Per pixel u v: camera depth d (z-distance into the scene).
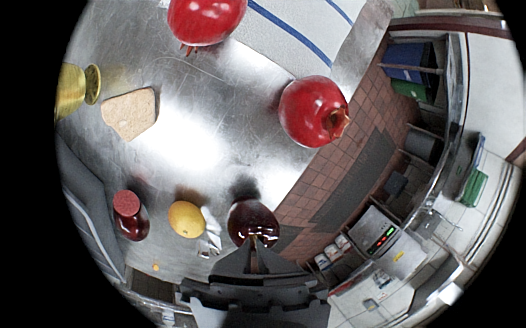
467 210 0.914
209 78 0.176
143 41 0.113
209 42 0.121
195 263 0.250
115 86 0.105
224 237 0.258
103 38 0.062
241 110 0.206
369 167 1.930
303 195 1.570
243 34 0.174
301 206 1.618
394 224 1.607
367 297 1.292
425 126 2.435
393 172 2.387
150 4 0.094
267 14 0.176
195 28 0.094
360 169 1.853
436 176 1.392
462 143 1.517
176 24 0.084
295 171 0.272
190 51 0.141
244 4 0.111
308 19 0.200
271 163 0.248
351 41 0.241
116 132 0.121
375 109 1.643
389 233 1.576
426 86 1.091
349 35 0.236
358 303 1.286
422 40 1.093
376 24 0.253
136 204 0.126
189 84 0.166
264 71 0.203
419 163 2.259
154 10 0.103
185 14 0.079
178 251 0.219
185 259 0.233
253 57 0.191
